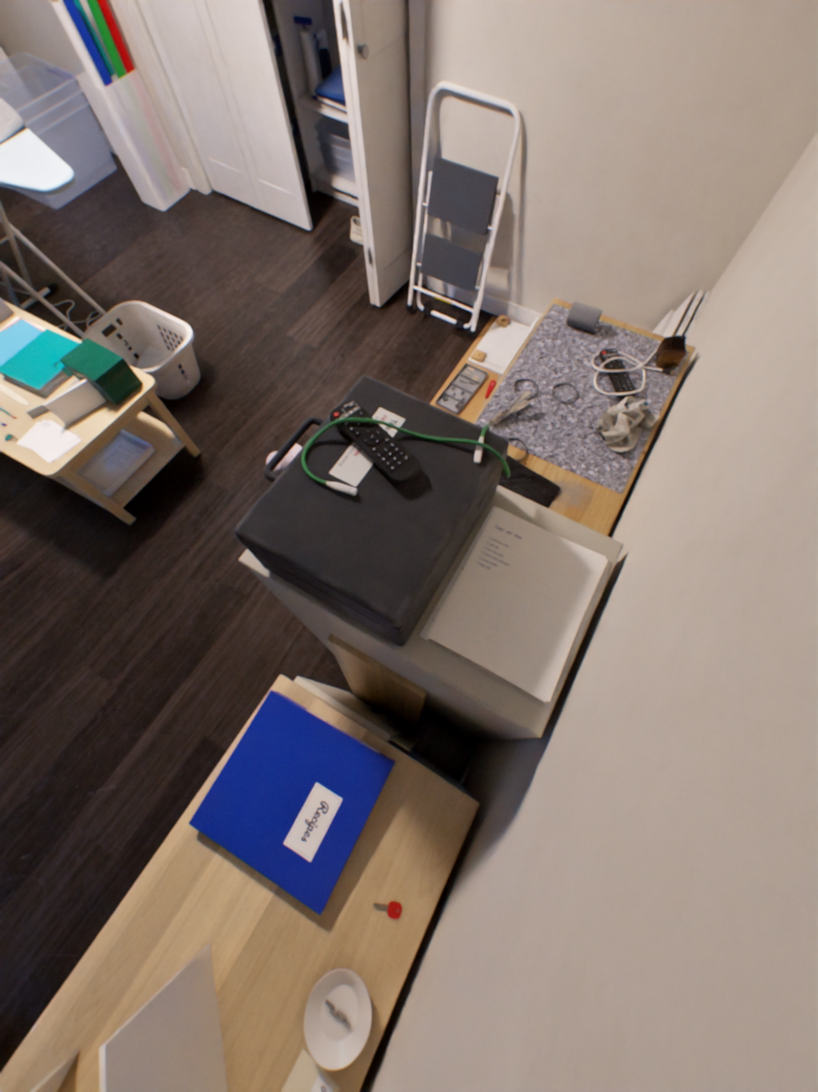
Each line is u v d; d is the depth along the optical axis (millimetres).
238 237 2781
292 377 2342
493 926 561
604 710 548
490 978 497
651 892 305
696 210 1750
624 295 2111
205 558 1930
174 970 821
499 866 652
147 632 1802
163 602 1852
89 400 1657
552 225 2030
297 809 883
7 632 1807
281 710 945
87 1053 786
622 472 1162
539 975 397
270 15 2424
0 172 1484
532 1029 370
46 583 1888
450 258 2223
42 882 1488
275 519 681
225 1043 785
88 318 2493
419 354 2408
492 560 820
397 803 915
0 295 2556
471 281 2241
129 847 1519
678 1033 238
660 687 435
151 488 2071
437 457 726
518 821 667
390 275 2459
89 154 3078
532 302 2365
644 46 1510
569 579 805
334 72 2574
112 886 1480
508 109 1780
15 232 2076
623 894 333
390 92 1873
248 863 858
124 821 1547
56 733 1658
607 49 1553
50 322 2483
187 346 2104
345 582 639
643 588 646
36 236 2753
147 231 2791
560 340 1350
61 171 1494
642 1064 252
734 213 1707
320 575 645
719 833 271
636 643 558
